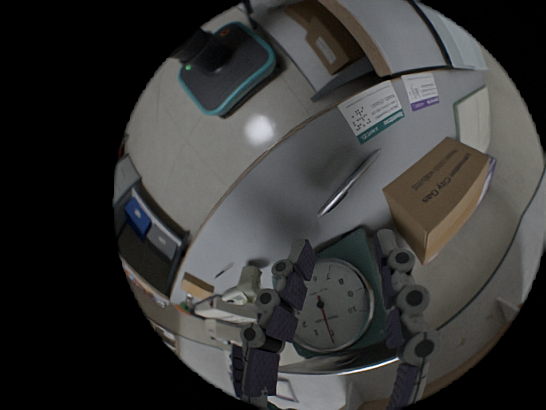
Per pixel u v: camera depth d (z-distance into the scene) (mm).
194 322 481
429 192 174
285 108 697
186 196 722
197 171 680
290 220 218
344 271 215
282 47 326
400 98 148
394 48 82
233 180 840
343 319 155
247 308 324
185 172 629
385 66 105
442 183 167
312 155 170
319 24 177
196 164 650
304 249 89
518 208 190
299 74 581
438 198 159
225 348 449
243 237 209
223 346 468
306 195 201
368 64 161
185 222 824
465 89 137
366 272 197
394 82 131
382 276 60
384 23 51
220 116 508
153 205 535
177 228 805
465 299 244
